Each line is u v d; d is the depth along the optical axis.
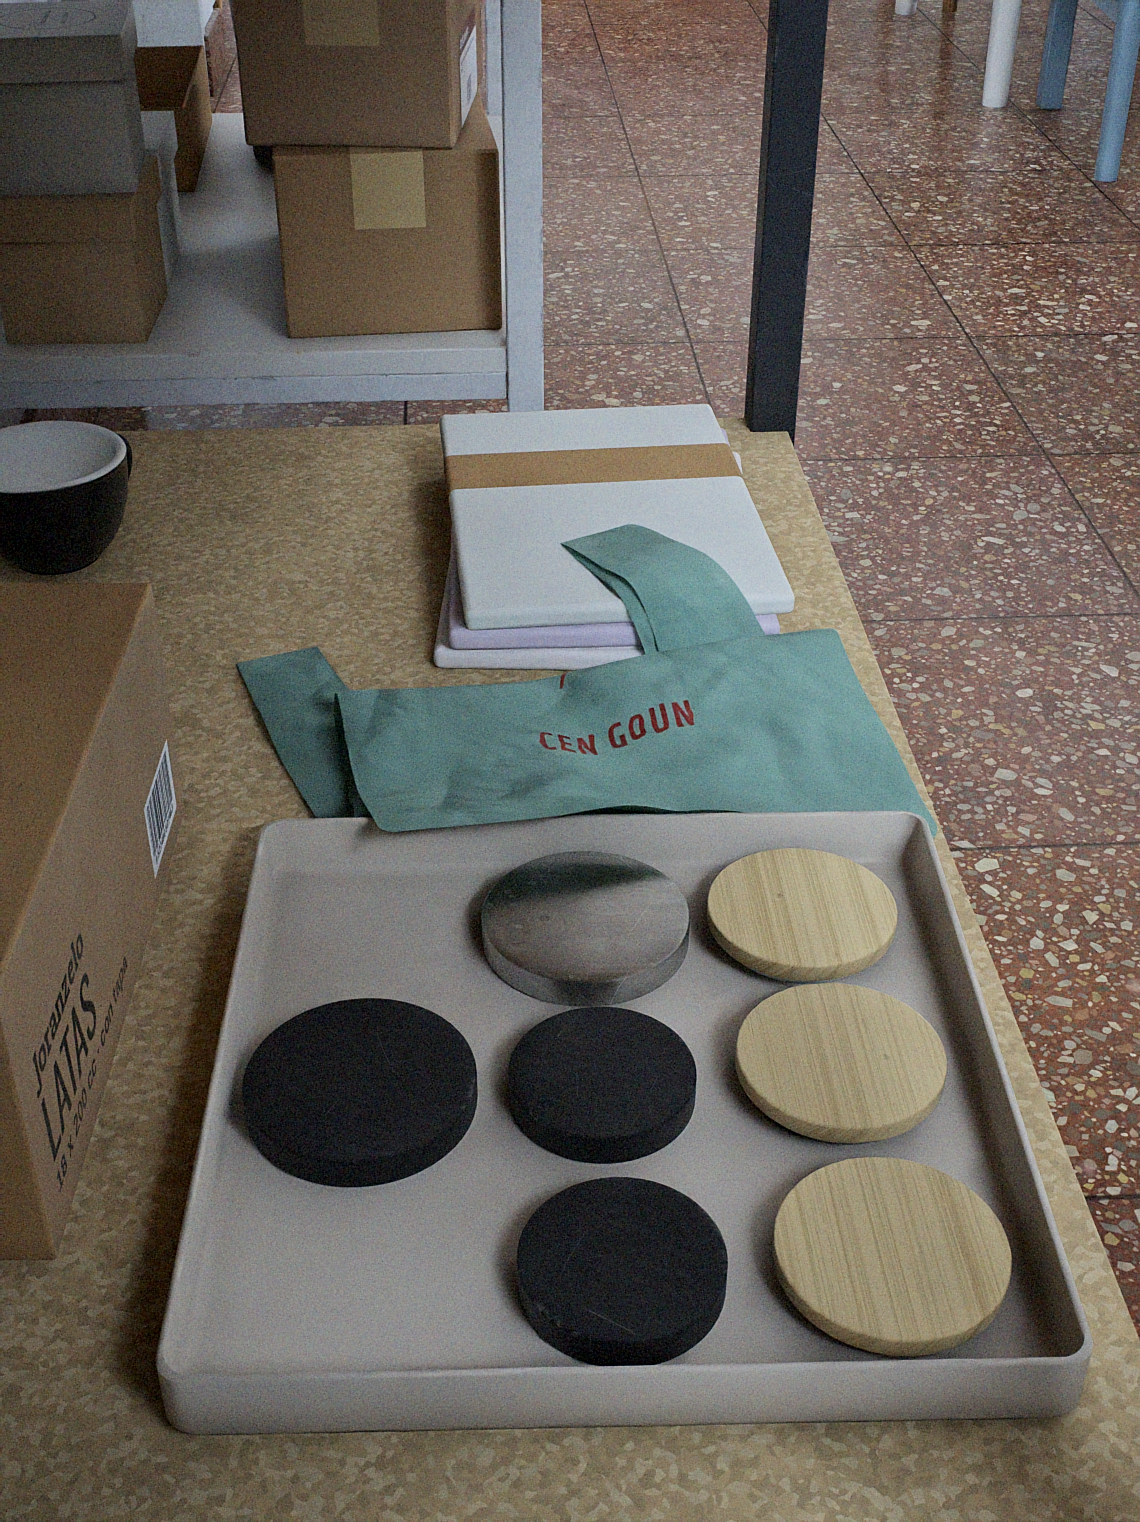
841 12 3.294
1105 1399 0.567
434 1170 0.641
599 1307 0.575
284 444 1.157
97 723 0.668
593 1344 0.566
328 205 1.204
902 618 1.457
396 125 1.189
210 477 1.116
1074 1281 0.605
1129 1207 0.945
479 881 0.778
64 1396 0.567
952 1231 0.598
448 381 1.252
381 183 1.201
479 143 1.210
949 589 1.497
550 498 1.012
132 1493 0.539
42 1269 0.608
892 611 1.466
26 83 1.153
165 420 1.776
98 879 0.667
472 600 0.916
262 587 1.000
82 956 0.644
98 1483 0.541
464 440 1.077
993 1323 0.587
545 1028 0.682
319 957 0.737
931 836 0.762
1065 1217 0.628
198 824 0.817
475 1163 0.644
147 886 0.747
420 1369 0.572
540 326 1.230
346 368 1.242
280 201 1.199
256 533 1.054
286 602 0.987
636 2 3.359
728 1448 0.552
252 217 1.475
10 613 0.734
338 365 1.241
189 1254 0.584
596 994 0.707
